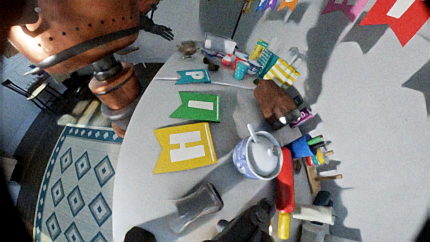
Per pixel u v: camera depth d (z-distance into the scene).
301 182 0.193
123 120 0.244
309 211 0.093
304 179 0.202
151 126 0.173
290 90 0.445
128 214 0.052
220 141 0.213
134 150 0.127
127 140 0.130
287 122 0.207
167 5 0.678
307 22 0.234
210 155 0.172
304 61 0.329
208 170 0.164
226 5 0.872
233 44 0.639
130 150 0.123
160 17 0.801
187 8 0.817
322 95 0.263
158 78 0.275
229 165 0.183
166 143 0.162
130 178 0.094
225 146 0.209
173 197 0.109
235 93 0.351
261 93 0.280
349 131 0.146
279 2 0.338
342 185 0.116
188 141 0.178
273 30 0.490
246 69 0.377
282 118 0.216
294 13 0.279
